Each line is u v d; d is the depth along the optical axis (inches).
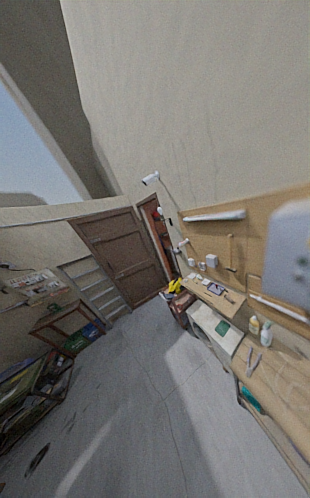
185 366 62.73
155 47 29.32
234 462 41.73
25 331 77.89
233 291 44.99
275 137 19.99
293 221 16.13
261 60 18.86
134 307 108.33
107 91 49.91
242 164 24.46
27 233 68.98
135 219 86.11
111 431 53.72
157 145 40.91
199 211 38.40
